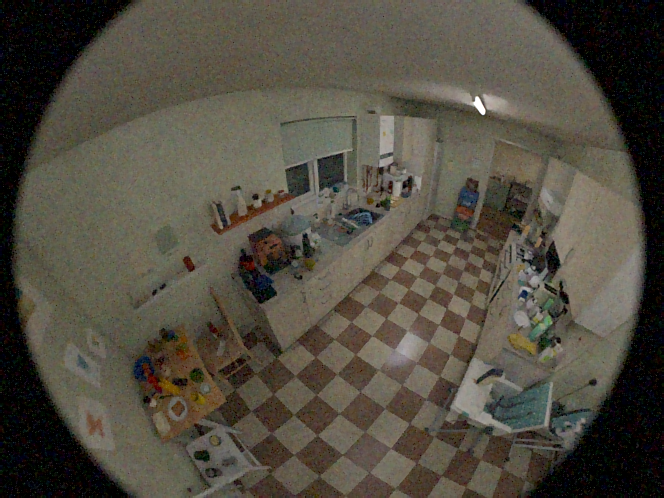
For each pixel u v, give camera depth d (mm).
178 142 1052
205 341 1713
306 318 2058
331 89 1789
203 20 184
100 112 344
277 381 1831
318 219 2361
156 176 1030
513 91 556
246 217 1550
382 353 2044
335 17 276
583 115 342
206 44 293
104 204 780
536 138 2011
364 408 1574
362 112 2284
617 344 316
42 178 370
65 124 239
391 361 1955
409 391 1655
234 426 1383
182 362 1242
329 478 1014
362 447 1252
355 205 2822
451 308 2403
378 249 2762
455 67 539
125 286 1054
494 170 4477
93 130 459
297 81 1208
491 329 1597
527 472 572
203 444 909
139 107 567
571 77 180
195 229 1426
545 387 641
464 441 1079
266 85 1186
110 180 765
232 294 1948
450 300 2509
